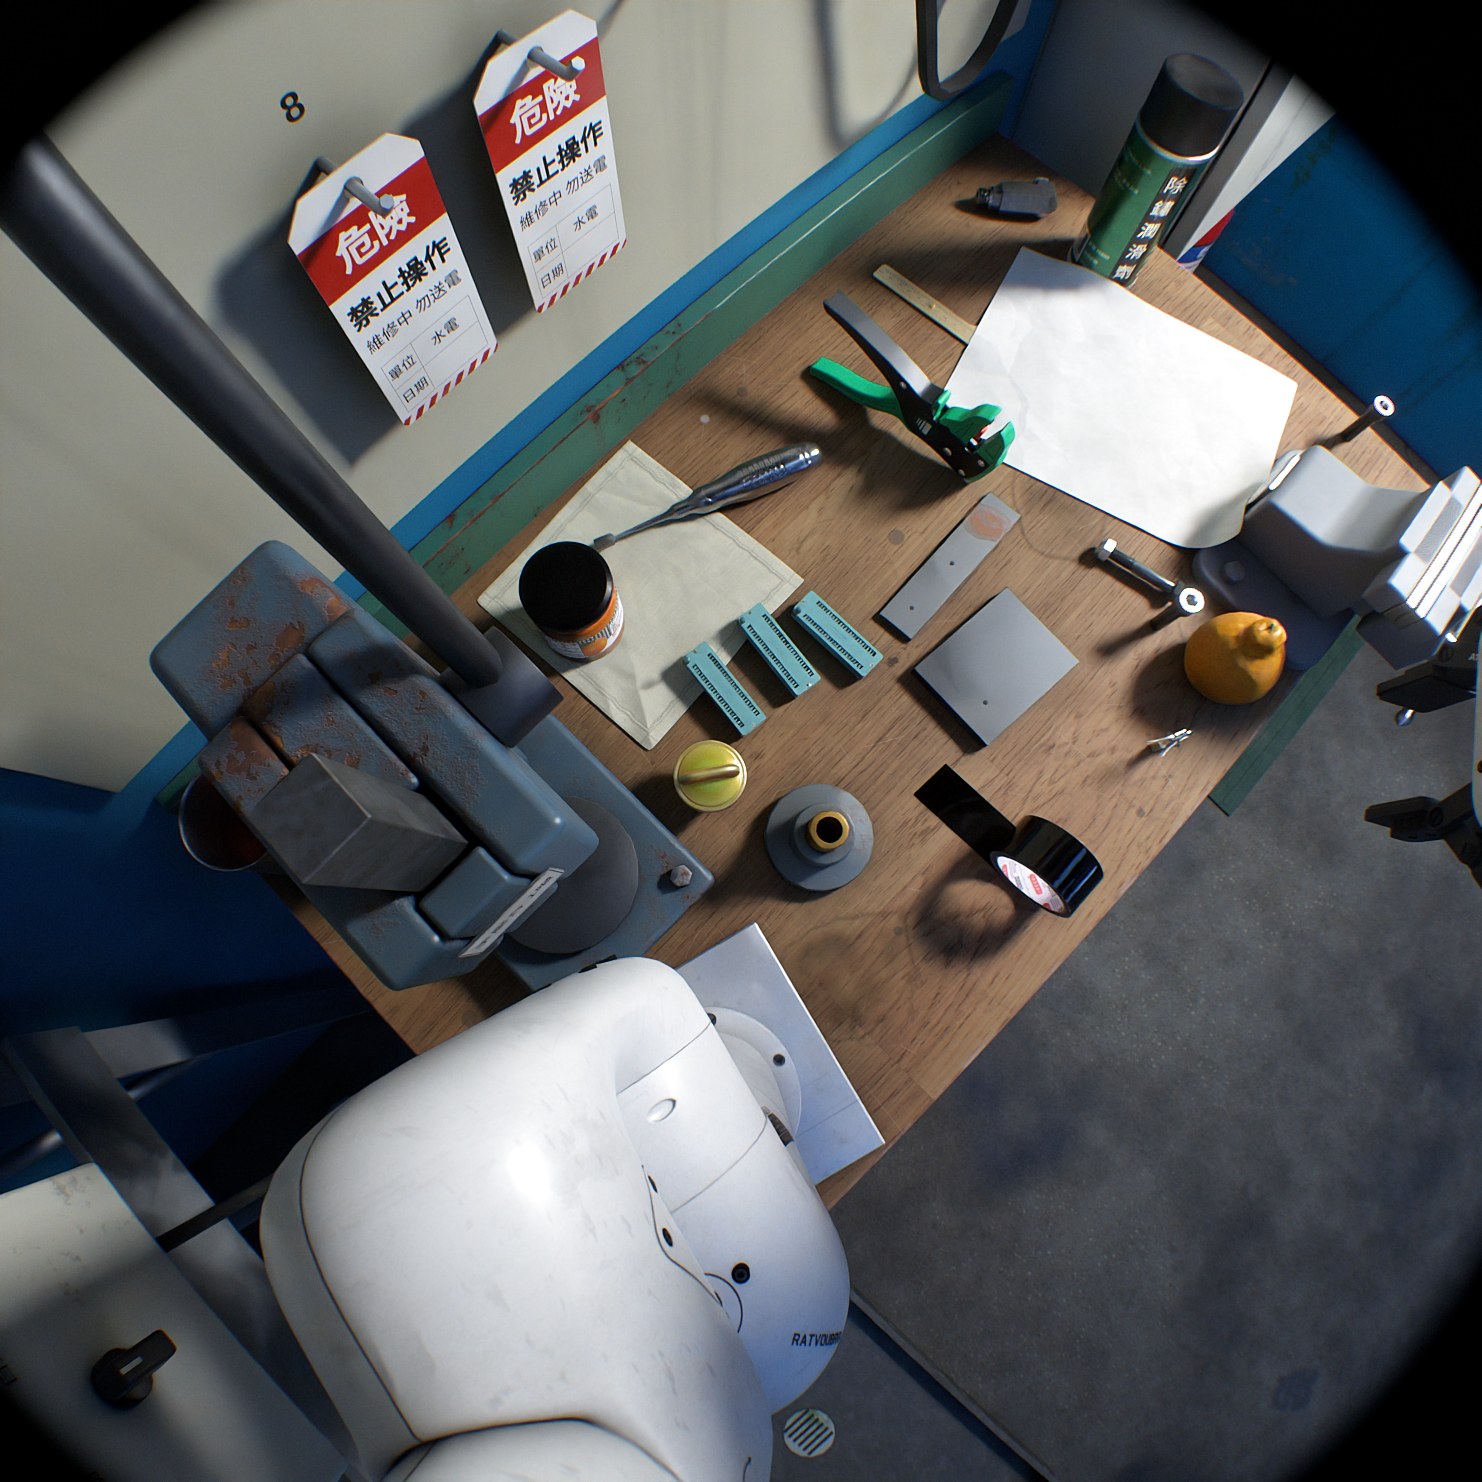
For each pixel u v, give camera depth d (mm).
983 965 578
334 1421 508
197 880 691
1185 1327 1285
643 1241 183
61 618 371
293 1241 163
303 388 386
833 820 544
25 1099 527
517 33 314
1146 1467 1243
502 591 633
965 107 632
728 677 603
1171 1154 1336
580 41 316
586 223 411
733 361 661
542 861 303
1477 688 296
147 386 319
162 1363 313
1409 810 329
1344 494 550
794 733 609
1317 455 559
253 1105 1396
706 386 657
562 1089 192
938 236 677
